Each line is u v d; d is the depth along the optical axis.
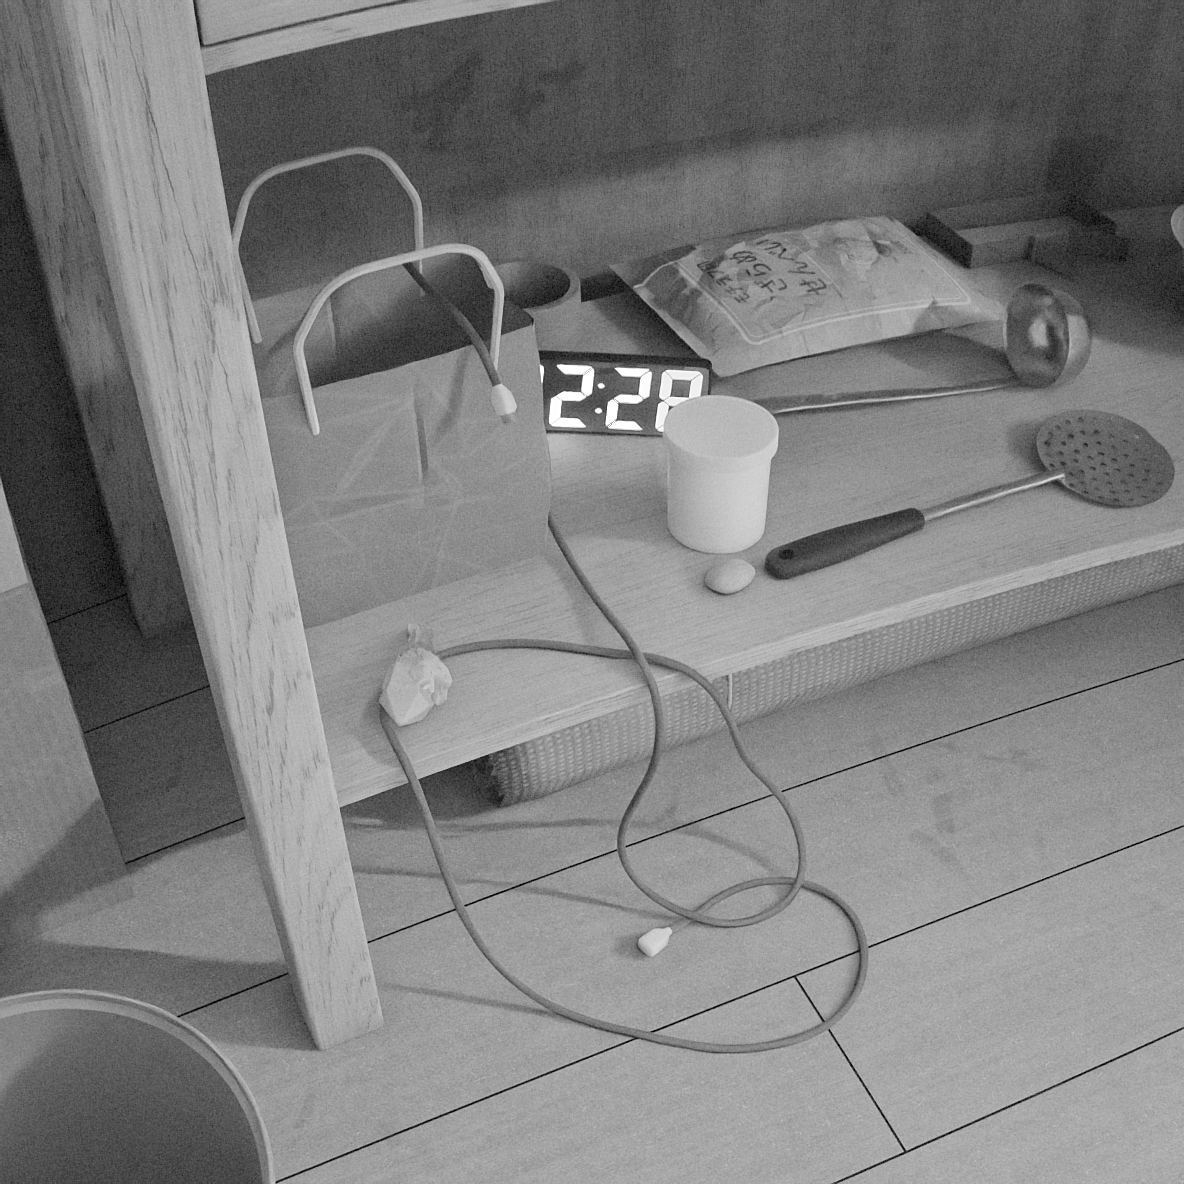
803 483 1.058
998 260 1.219
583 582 0.998
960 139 1.241
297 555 0.939
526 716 0.949
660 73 1.088
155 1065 0.805
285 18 0.507
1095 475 1.066
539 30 1.018
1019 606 1.187
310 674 0.797
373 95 1.018
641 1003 1.087
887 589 1.002
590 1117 1.044
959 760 1.191
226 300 0.595
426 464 0.911
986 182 1.294
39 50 0.811
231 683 0.777
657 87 1.099
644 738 1.132
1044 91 1.218
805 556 0.998
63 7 0.456
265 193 1.055
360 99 1.017
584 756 1.120
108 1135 0.873
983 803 1.170
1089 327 1.063
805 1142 1.032
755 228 1.258
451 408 0.884
